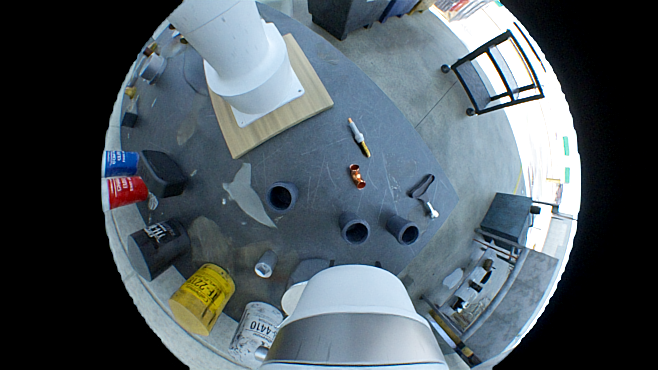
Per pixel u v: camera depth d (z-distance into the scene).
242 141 0.213
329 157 0.252
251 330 0.166
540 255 0.483
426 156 0.284
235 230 0.232
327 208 0.258
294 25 0.214
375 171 0.267
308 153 0.245
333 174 0.255
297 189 0.242
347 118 0.251
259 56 0.123
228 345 0.160
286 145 0.238
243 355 0.110
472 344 0.492
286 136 0.237
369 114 0.257
